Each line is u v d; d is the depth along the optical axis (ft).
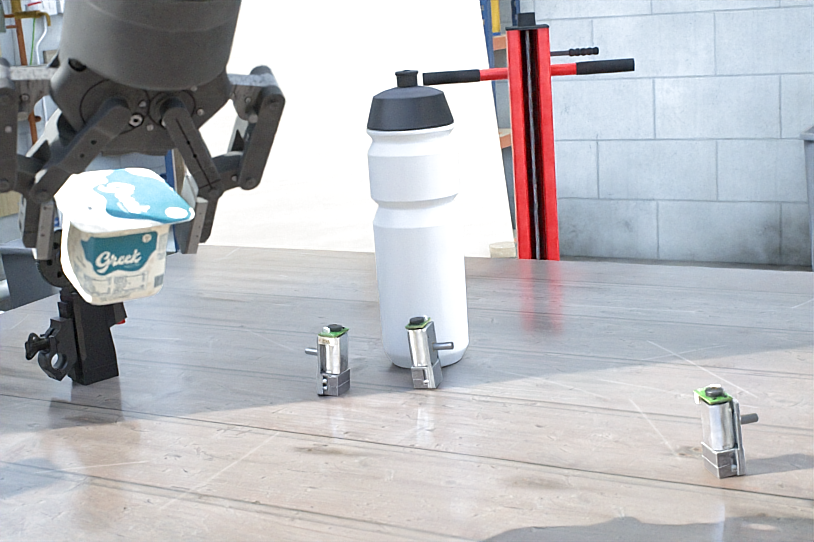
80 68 1.827
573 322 3.786
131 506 2.654
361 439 2.945
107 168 15.182
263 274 4.736
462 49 9.826
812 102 14.153
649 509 2.453
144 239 2.049
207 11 1.733
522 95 6.219
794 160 14.396
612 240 15.665
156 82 1.775
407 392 3.256
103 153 1.937
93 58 1.764
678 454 2.715
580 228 15.830
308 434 3.004
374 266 4.731
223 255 5.134
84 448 3.022
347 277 4.586
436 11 9.792
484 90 9.850
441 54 9.781
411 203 3.315
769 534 2.309
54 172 1.921
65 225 2.083
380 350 3.646
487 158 9.823
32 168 1.942
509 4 15.578
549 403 3.094
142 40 1.728
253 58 9.416
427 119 3.277
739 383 3.137
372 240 9.557
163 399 3.347
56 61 1.854
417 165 3.286
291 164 9.439
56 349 3.462
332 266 4.784
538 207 6.416
